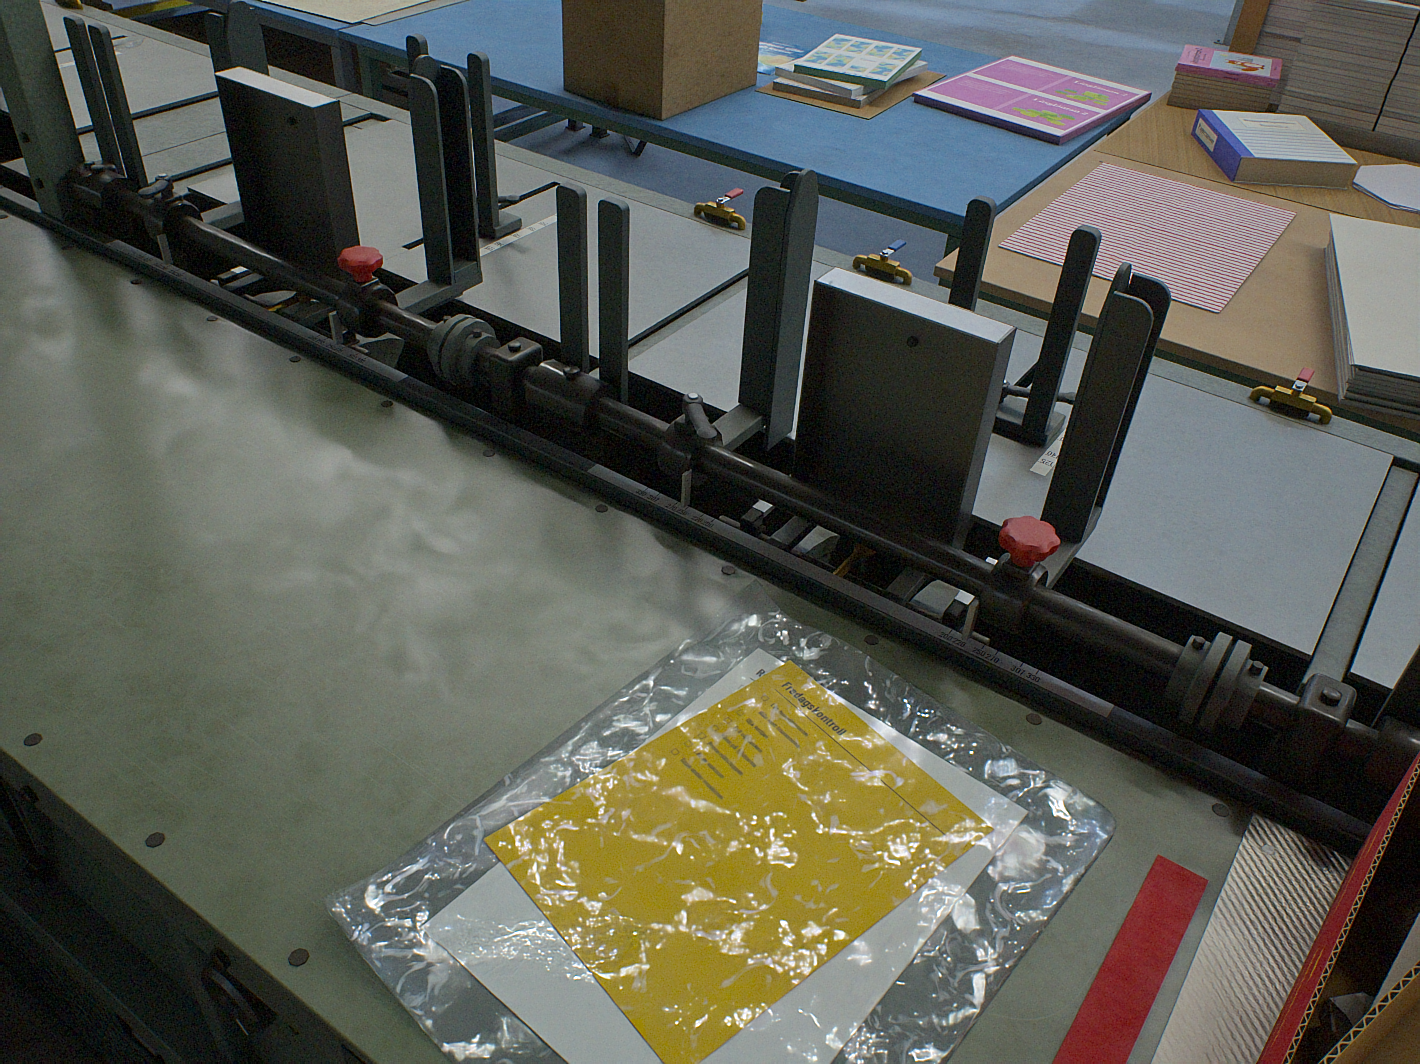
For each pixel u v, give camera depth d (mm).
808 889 654
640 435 924
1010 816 702
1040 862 678
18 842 1130
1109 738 759
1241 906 660
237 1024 805
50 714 730
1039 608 778
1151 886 666
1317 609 872
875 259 1279
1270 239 2309
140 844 658
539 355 990
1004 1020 600
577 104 2776
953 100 2845
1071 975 622
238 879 643
